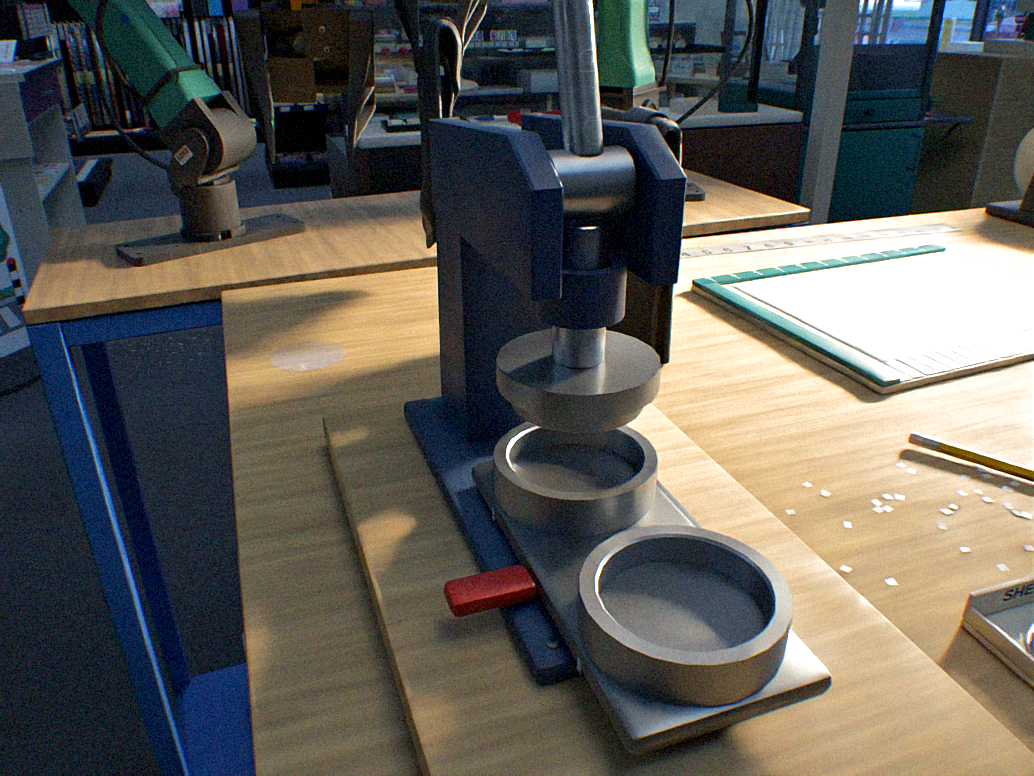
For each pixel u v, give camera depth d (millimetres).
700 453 430
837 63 2002
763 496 431
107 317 747
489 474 372
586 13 283
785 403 529
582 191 289
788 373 570
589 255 303
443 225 401
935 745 260
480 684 287
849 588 331
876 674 288
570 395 304
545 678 283
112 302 742
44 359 738
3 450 2244
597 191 291
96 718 1399
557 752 260
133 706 1425
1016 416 509
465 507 369
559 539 327
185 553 1824
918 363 567
